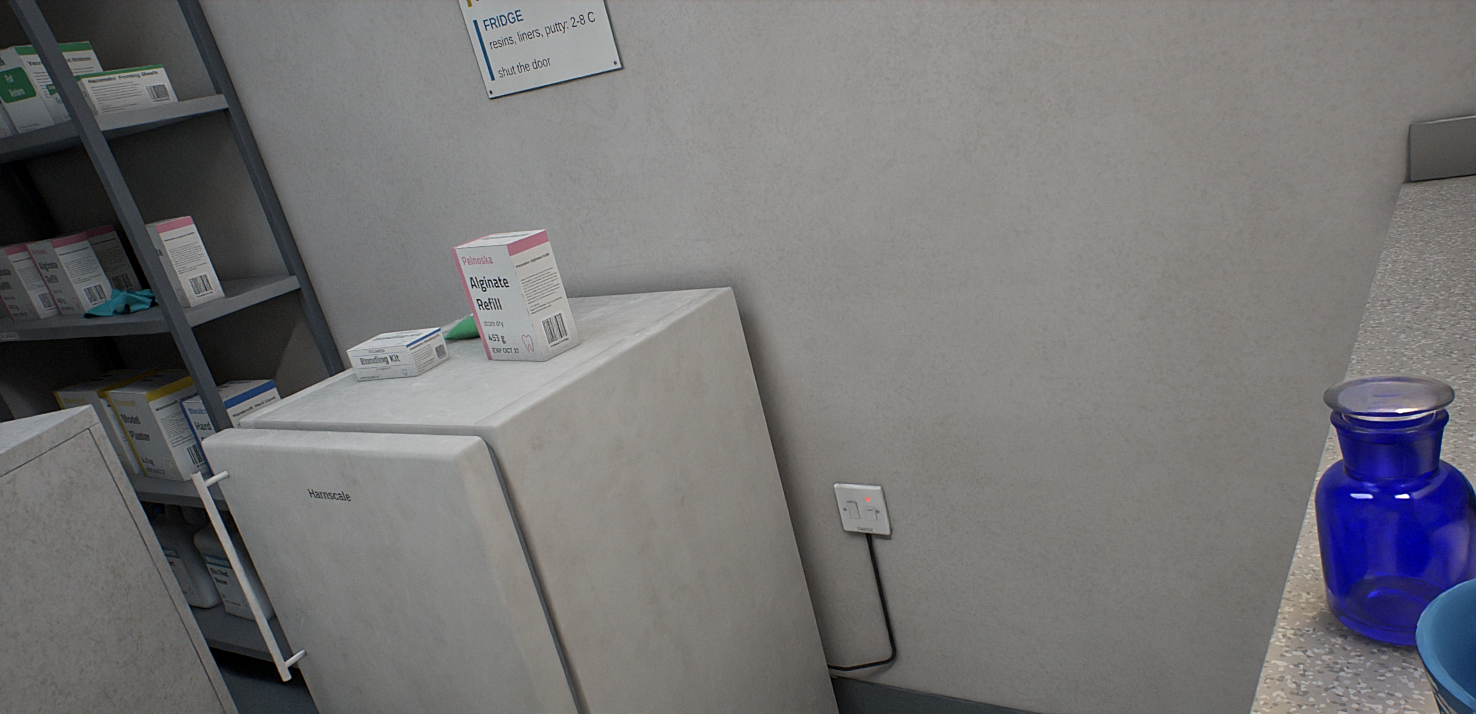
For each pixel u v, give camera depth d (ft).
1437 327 2.499
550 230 5.982
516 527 4.175
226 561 8.250
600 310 5.484
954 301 4.792
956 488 5.196
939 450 5.160
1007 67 4.253
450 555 4.157
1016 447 4.923
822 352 5.302
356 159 6.635
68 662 4.417
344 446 4.290
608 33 5.215
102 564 4.688
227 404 7.319
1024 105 4.276
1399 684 1.448
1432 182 3.600
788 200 5.051
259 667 8.694
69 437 4.661
